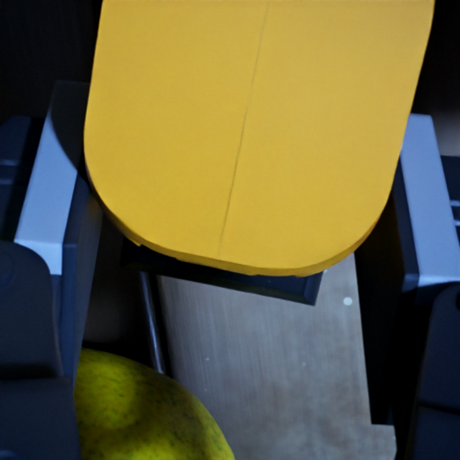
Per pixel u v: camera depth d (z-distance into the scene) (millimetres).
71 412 104
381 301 147
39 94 296
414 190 147
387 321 142
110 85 134
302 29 130
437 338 124
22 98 297
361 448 326
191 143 135
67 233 134
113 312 317
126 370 287
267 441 328
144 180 138
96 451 267
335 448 327
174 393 289
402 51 130
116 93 134
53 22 289
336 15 129
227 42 131
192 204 138
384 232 149
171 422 280
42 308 122
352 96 132
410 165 151
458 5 280
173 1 130
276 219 138
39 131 156
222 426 327
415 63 130
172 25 131
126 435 271
